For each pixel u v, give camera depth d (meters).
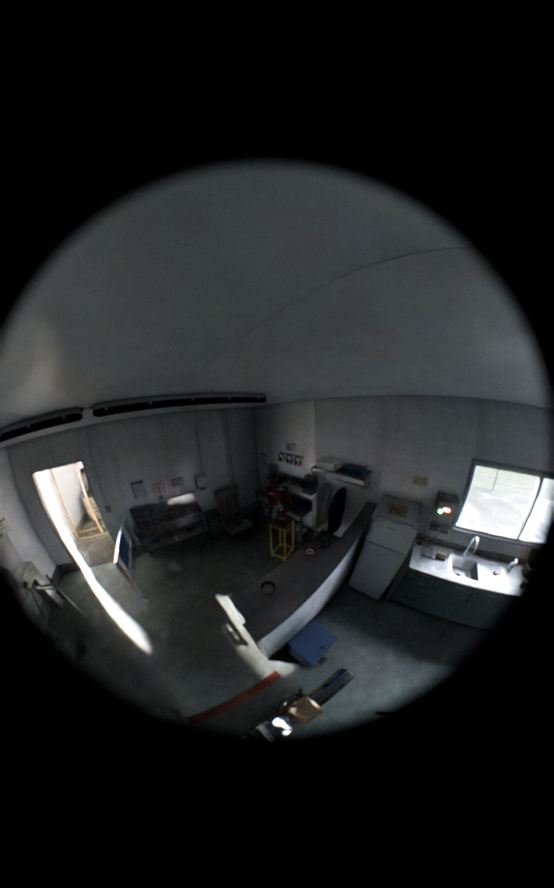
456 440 1.001
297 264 0.138
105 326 0.170
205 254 0.107
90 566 1.544
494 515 1.358
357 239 0.073
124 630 0.776
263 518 3.837
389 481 1.740
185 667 0.607
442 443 1.145
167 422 2.608
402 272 0.099
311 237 0.086
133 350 0.311
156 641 0.826
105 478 1.925
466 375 0.381
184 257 0.102
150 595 1.509
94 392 0.504
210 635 1.112
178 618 1.266
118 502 2.090
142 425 2.311
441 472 1.178
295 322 0.319
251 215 0.057
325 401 2.326
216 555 2.621
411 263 0.074
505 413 0.454
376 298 0.183
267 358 0.586
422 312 0.168
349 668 0.559
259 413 3.684
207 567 2.310
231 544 2.943
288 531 2.965
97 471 1.820
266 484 3.993
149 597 1.467
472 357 0.223
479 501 2.114
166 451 2.659
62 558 1.105
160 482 2.628
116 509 2.059
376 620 1.048
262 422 3.658
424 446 1.329
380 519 1.358
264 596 1.053
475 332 0.121
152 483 2.525
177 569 2.168
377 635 0.841
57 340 0.111
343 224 0.057
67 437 1.394
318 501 2.191
